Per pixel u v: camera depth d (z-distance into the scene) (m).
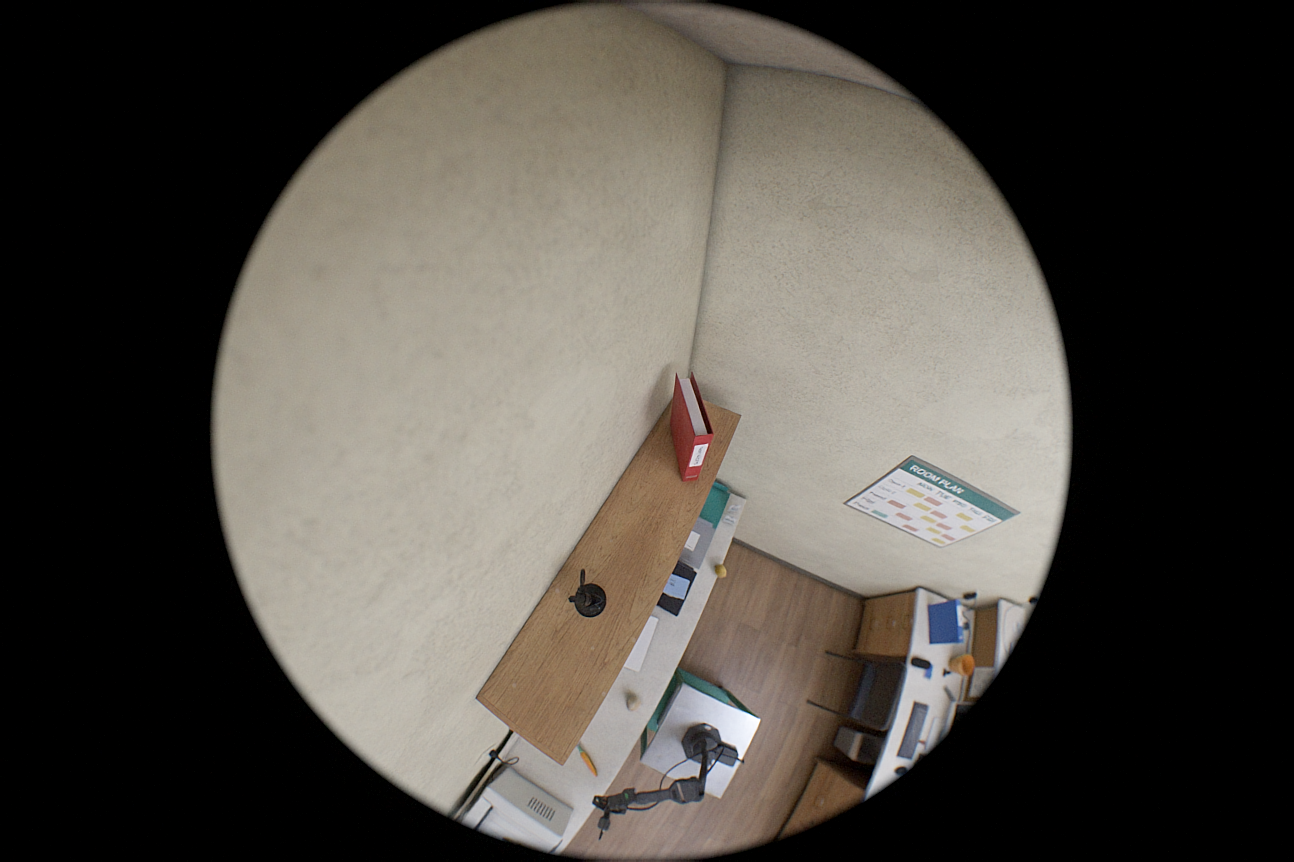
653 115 0.304
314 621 0.161
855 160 0.411
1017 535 0.726
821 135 0.409
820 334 0.764
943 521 0.954
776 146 0.473
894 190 0.410
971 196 0.313
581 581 0.594
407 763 0.315
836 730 1.405
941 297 0.497
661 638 1.250
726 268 0.769
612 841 1.009
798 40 0.193
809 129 0.412
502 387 0.312
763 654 1.827
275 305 0.097
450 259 0.195
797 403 0.997
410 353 0.199
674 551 0.753
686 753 0.989
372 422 0.188
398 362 0.192
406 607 0.274
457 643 0.397
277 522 0.128
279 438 0.122
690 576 1.425
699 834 1.032
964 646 1.090
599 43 0.173
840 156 0.422
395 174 0.125
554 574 0.702
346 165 0.095
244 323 0.083
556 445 0.472
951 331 0.531
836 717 1.467
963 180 0.303
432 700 0.365
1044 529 0.610
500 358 0.292
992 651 0.899
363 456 0.189
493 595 0.459
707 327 0.962
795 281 0.694
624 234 0.390
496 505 0.383
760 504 1.681
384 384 0.188
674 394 0.850
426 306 0.195
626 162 0.315
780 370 0.935
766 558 2.274
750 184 0.567
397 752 0.286
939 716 0.876
